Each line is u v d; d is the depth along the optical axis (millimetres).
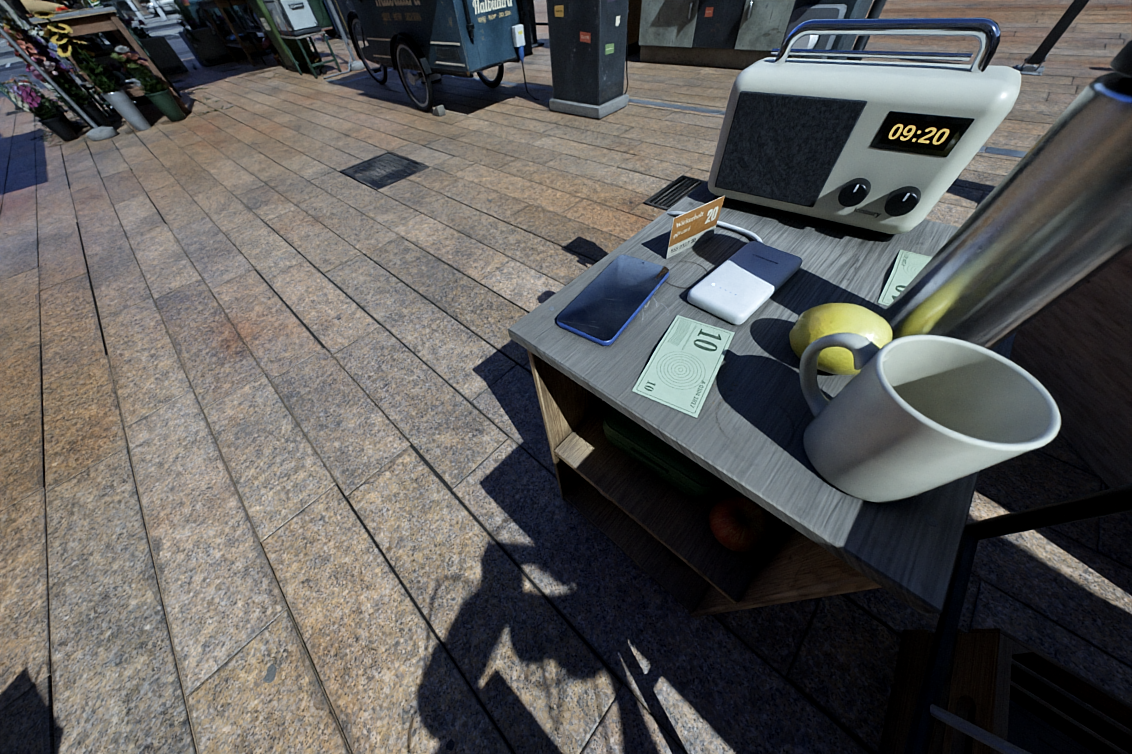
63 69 3534
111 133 3723
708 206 415
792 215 477
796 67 379
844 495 247
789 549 421
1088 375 824
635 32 3829
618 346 355
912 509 237
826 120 373
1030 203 205
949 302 255
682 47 3382
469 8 2468
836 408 232
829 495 248
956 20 308
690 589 700
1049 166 196
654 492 565
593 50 2405
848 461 227
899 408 185
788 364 322
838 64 372
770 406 296
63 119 3889
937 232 425
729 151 449
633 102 2858
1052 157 194
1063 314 873
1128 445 758
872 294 369
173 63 6266
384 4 2843
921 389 234
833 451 236
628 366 338
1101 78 183
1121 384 771
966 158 335
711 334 352
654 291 395
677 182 1916
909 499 241
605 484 581
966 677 512
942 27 313
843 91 354
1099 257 201
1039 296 225
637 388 319
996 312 241
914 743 403
